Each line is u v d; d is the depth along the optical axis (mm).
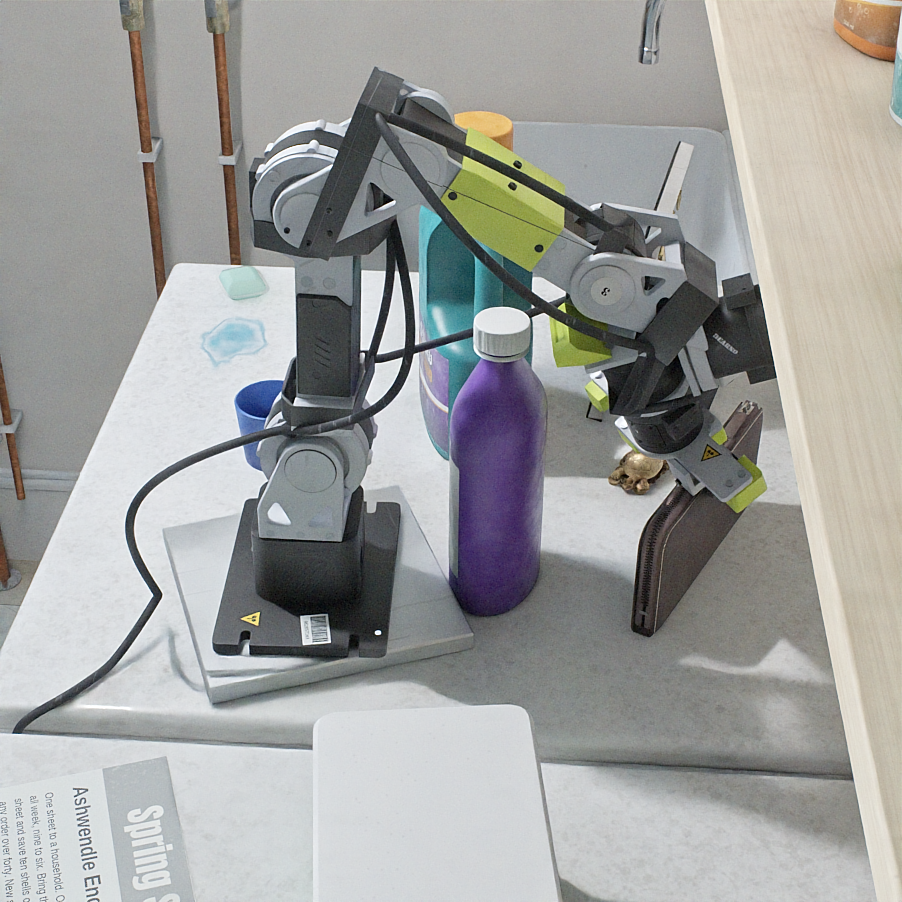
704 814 1060
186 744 1111
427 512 1335
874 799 512
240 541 1259
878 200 874
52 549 1289
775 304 778
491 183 1003
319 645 1158
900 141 940
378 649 1156
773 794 1076
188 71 2320
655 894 1005
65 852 1027
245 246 2476
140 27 2223
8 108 2372
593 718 1134
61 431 2699
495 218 1016
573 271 1032
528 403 1145
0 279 2539
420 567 1248
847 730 557
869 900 1002
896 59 954
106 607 1230
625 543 1302
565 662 1183
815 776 1124
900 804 508
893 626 579
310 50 2289
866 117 969
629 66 2271
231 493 1355
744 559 1286
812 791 1078
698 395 1102
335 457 1123
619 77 2281
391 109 978
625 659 1186
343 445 1130
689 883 1012
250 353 1543
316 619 1182
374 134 978
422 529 1315
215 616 1198
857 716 543
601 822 1054
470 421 1134
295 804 1064
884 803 508
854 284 794
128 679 1163
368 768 928
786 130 952
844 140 940
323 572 1183
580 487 1366
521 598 1229
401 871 865
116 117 2368
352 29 2268
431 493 1357
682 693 1156
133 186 2430
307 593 1194
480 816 898
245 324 1591
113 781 1078
